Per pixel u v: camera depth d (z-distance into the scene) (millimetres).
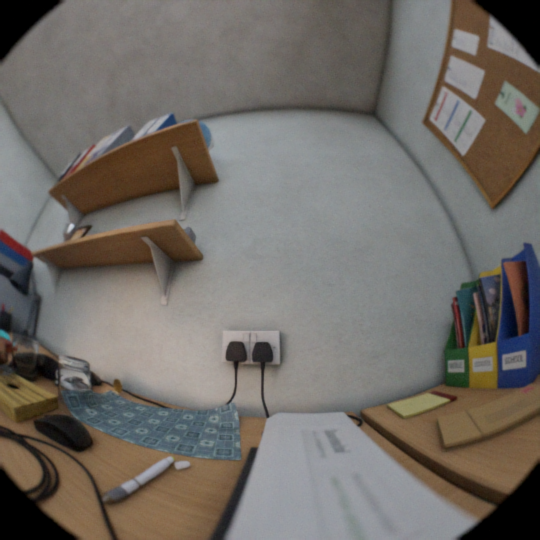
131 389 435
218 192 740
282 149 843
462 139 392
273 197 700
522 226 221
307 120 991
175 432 242
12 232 707
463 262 516
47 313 568
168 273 591
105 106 806
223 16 426
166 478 106
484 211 394
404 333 453
